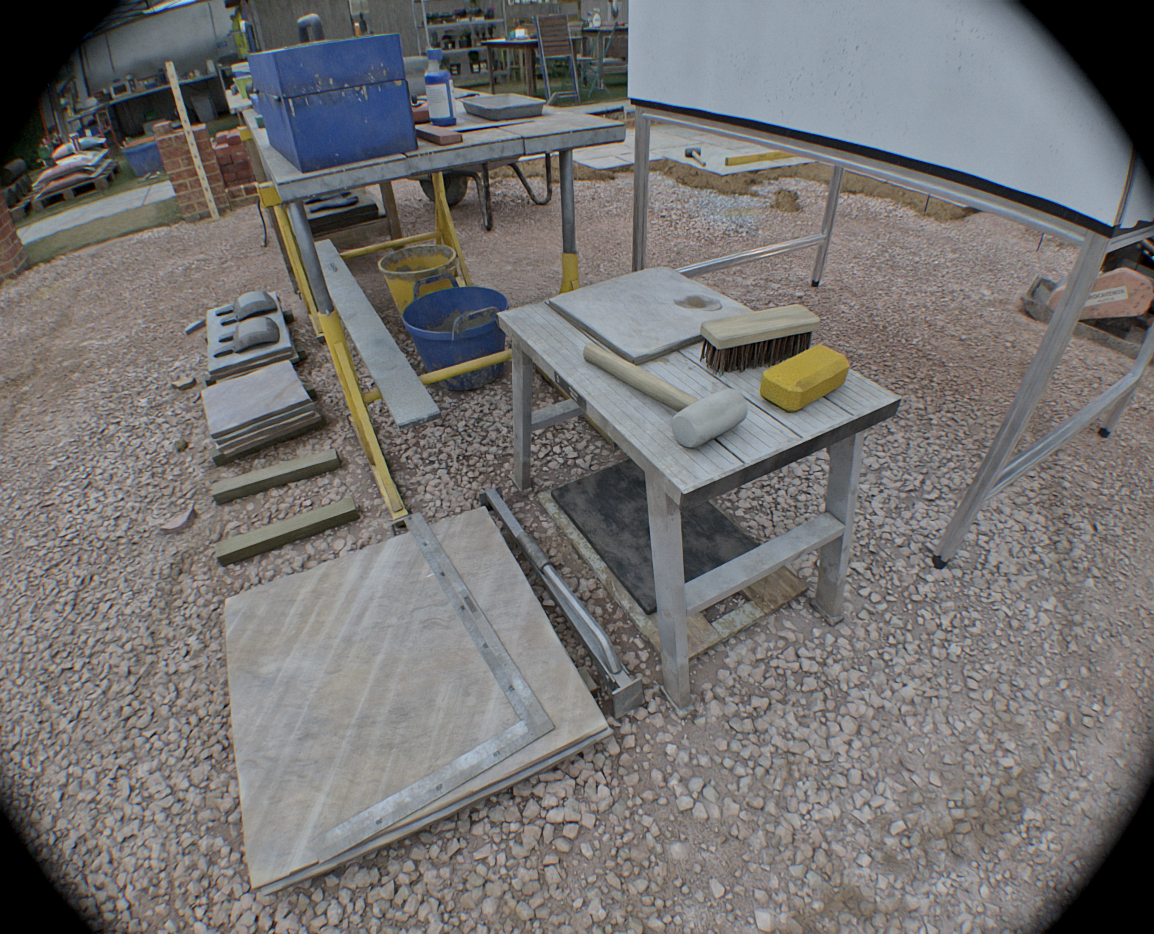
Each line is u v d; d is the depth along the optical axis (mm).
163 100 8768
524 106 1178
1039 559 1216
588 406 874
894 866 792
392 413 1299
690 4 1204
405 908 783
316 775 861
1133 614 1076
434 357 1737
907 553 1253
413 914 780
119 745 975
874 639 1098
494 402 1776
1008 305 2207
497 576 1152
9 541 1389
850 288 2331
